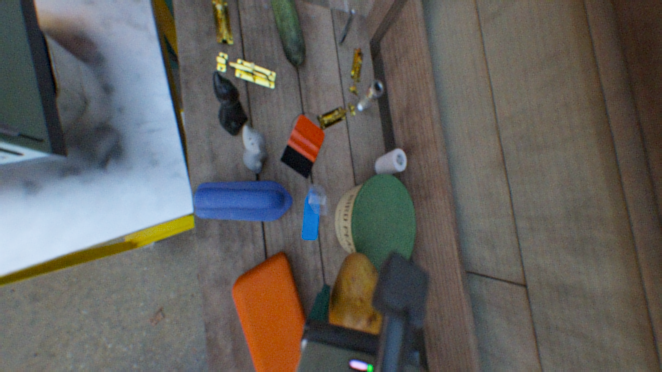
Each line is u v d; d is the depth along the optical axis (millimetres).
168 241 925
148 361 854
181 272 934
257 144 270
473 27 367
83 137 303
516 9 303
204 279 310
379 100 656
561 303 290
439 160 390
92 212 299
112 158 315
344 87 466
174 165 349
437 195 404
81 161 300
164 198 338
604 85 232
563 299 288
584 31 247
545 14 276
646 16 173
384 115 641
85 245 293
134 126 331
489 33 338
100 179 307
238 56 368
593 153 250
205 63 343
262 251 351
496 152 354
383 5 451
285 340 308
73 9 314
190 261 953
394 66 483
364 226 315
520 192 321
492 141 358
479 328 412
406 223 355
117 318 827
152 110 344
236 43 369
